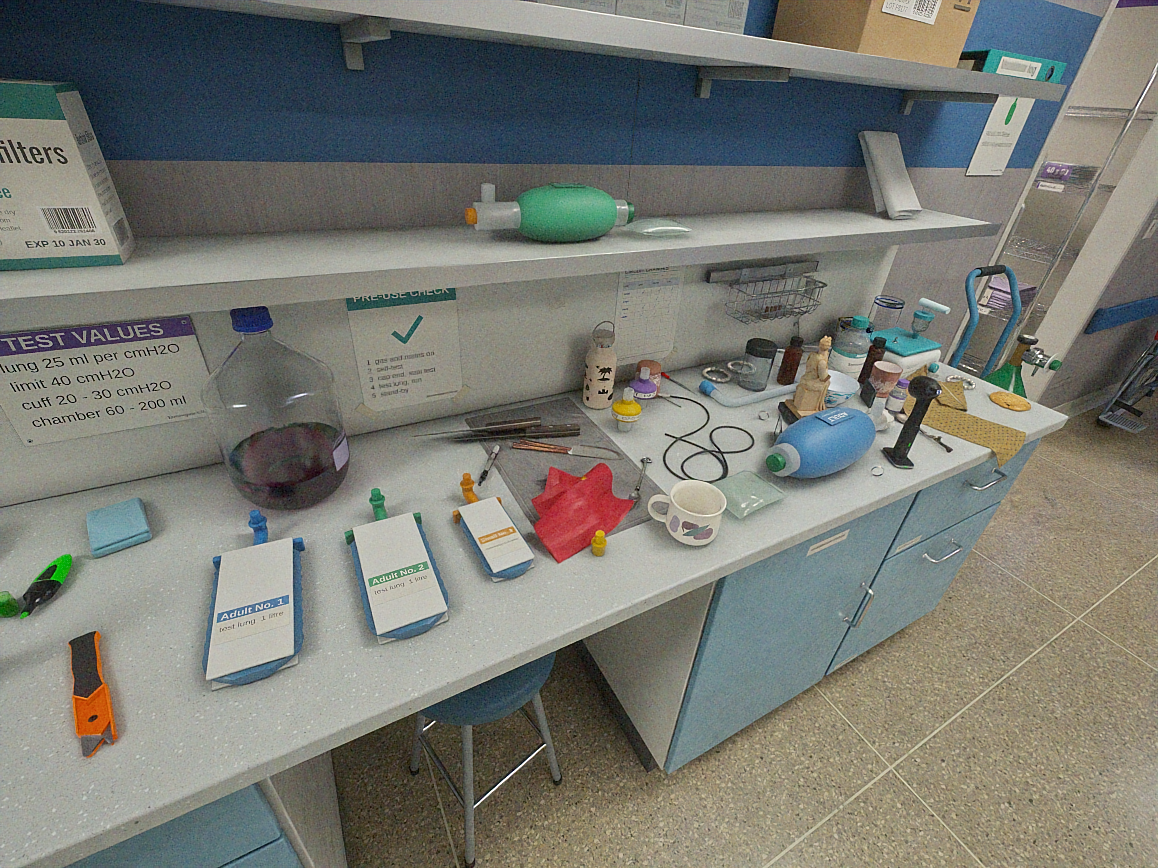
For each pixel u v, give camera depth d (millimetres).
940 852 1311
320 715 609
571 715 1535
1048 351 2874
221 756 566
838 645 1449
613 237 969
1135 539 2373
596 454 1068
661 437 1153
